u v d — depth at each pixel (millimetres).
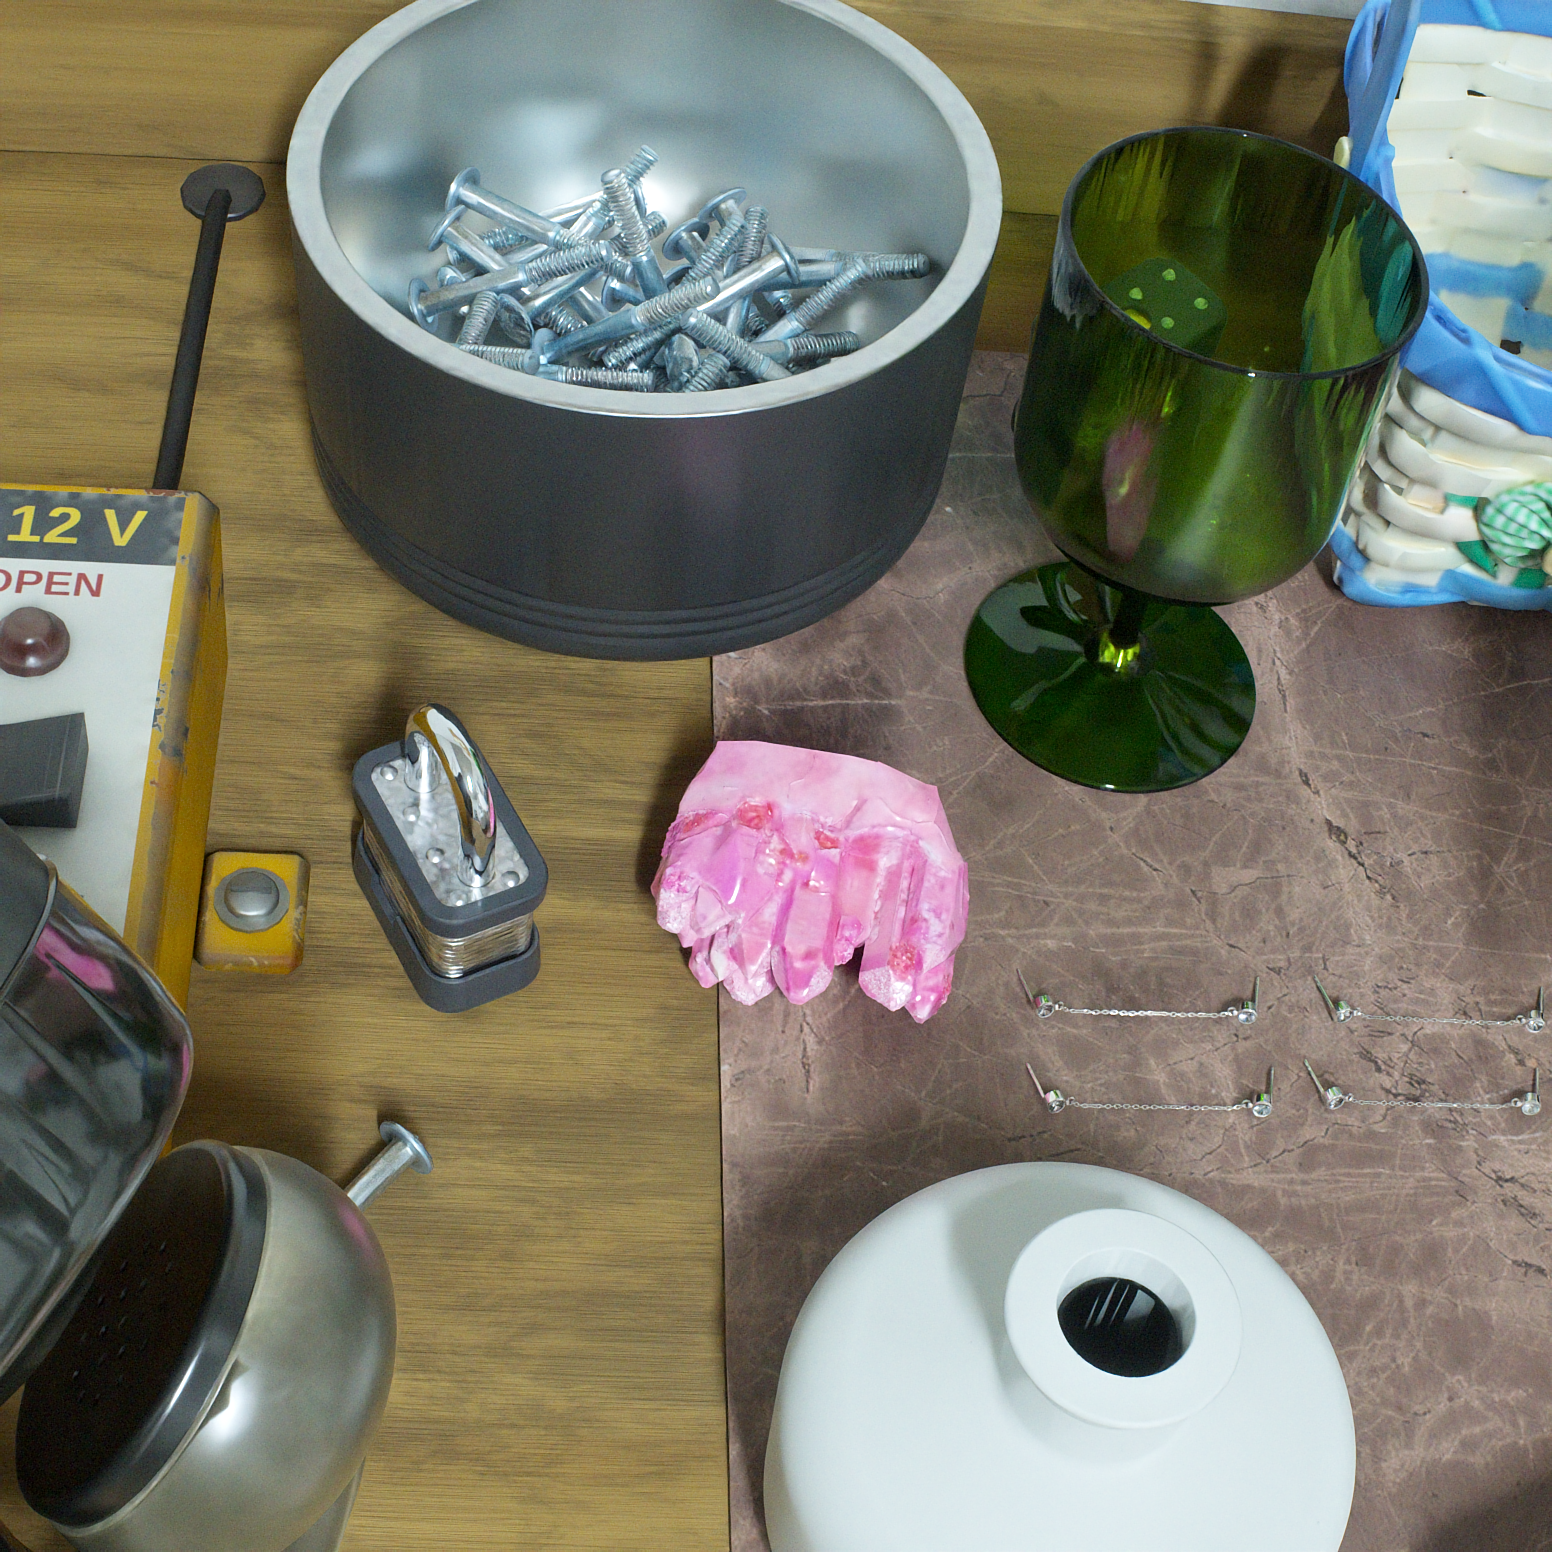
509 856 572
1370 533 661
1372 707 675
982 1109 588
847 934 588
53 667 553
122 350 701
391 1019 586
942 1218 504
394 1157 554
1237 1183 584
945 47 729
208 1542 410
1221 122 752
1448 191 716
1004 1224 502
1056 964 614
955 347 605
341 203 638
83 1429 421
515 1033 588
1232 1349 457
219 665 614
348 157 635
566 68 678
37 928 391
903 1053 594
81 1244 383
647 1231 562
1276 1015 613
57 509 581
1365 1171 590
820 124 679
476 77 666
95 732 546
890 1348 484
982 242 607
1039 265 766
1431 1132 598
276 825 614
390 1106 573
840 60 661
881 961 586
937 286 598
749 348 635
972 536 693
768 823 592
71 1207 381
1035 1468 468
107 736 545
